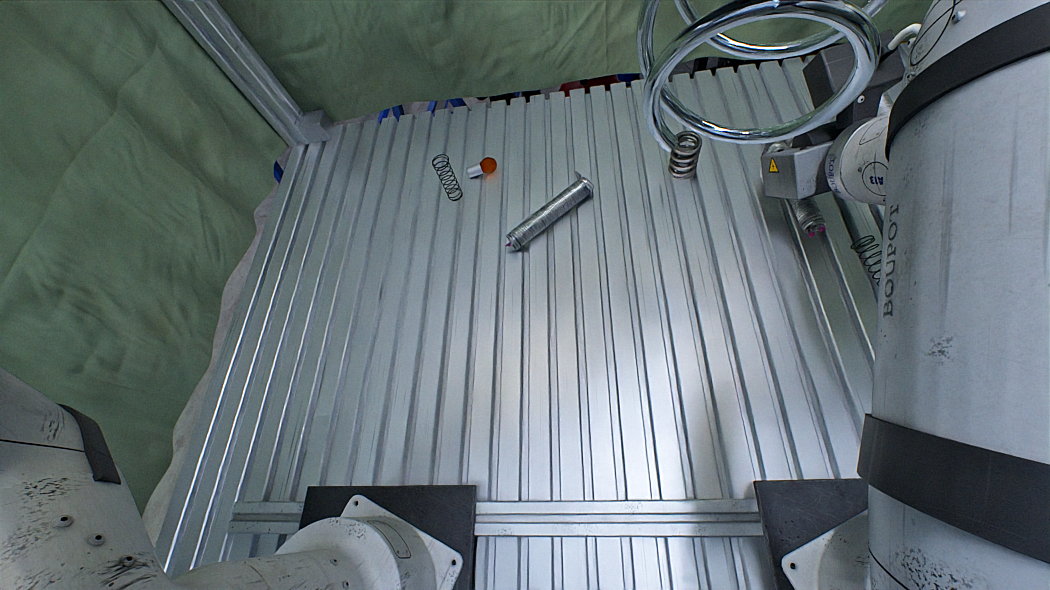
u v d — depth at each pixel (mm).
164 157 515
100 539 173
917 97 133
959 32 123
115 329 450
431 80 684
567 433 440
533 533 377
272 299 587
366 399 508
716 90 623
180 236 545
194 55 572
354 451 478
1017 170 104
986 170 110
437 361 502
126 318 462
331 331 556
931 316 120
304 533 331
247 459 487
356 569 303
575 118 644
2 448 174
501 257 567
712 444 413
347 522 330
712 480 399
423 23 602
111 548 175
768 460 398
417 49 637
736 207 527
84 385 428
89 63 453
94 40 455
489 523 387
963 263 113
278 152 720
